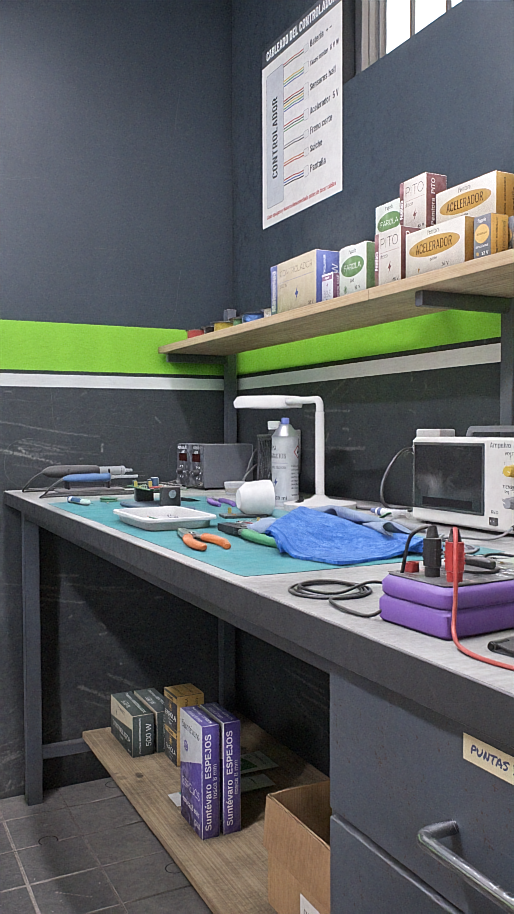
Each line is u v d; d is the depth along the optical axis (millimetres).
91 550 1565
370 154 1832
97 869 1876
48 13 2230
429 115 1644
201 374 2466
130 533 1270
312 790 1487
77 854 1943
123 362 2355
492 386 1496
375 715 655
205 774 1675
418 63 1672
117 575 2366
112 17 2311
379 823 652
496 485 1226
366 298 1412
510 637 599
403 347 1735
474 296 1354
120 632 2375
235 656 2541
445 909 581
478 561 683
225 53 2471
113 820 2112
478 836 548
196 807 1704
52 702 2291
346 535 1060
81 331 2297
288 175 2172
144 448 2392
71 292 2281
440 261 1256
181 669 2466
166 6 2382
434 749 588
